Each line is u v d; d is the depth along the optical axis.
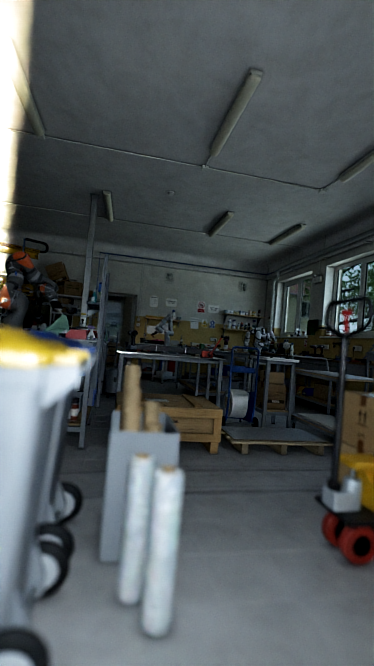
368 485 1.780
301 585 1.432
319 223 6.149
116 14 2.496
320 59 2.728
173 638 1.123
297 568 1.543
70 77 3.151
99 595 1.281
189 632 1.151
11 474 0.868
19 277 3.071
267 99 3.214
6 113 3.764
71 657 1.027
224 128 3.569
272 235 7.010
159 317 8.798
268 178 4.693
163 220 6.685
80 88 3.282
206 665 1.038
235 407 4.045
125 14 2.490
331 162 4.171
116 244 8.656
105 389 5.366
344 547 1.586
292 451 3.352
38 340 1.044
